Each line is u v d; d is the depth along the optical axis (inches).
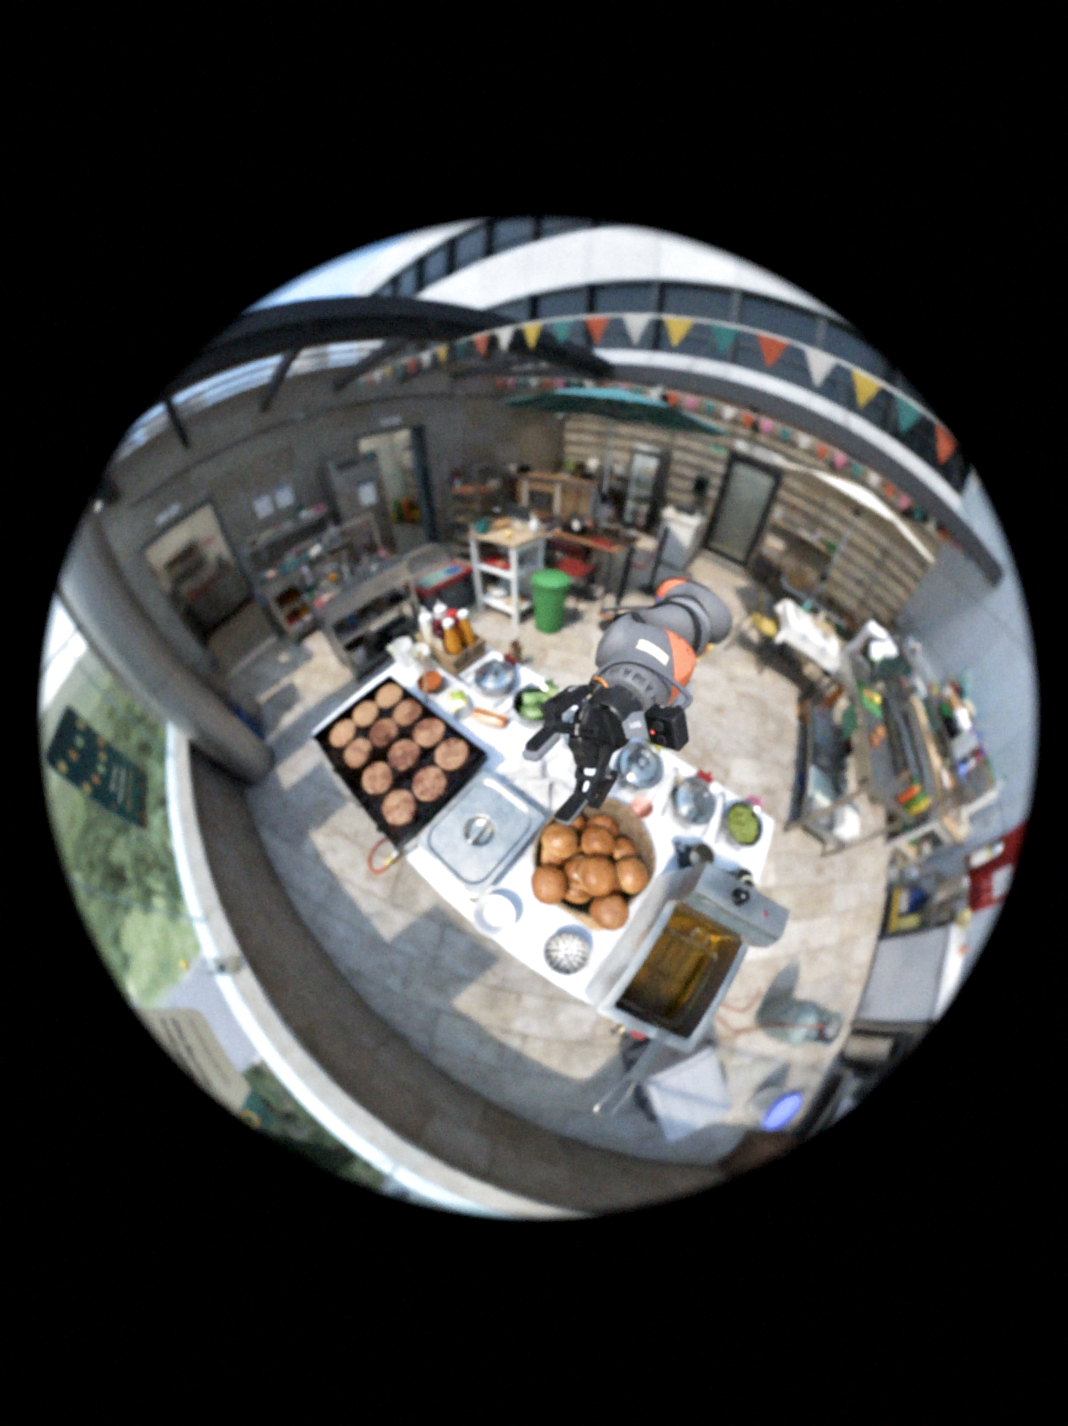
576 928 28.12
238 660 103.47
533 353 54.20
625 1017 16.78
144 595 30.64
